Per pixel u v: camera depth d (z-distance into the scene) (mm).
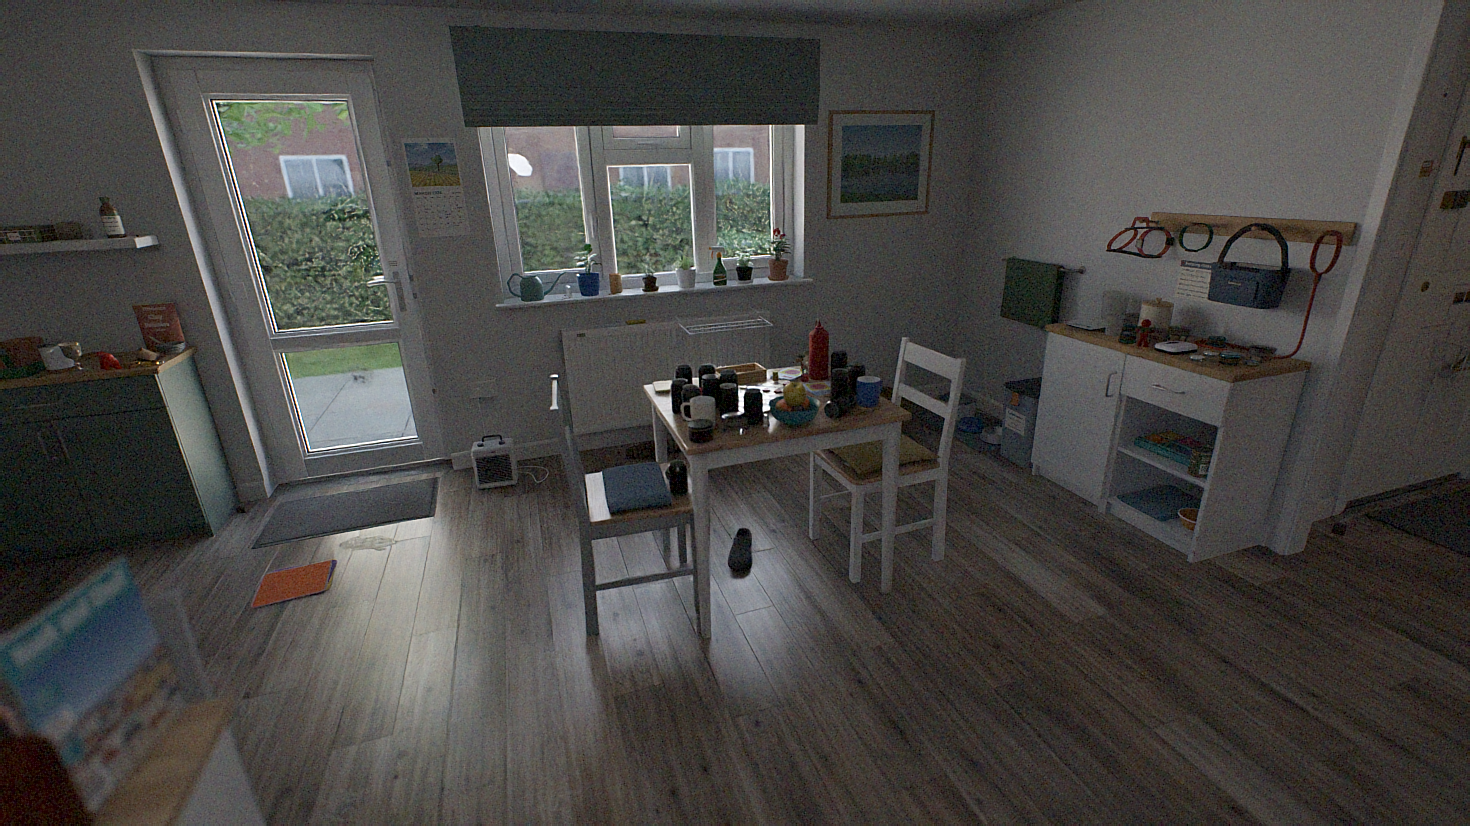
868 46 3727
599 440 3930
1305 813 1636
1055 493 3250
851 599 2496
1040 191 3659
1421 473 3142
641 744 1888
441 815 1695
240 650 2316
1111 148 3200
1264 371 2415
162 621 1162
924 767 1791
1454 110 2408
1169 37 2856
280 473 3576
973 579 2595
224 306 3245
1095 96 3244
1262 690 2017
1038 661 2160
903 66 3830
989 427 3941
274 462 3549
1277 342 2613
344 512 3251
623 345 3677
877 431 2274
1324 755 1793
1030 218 3756
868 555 2776
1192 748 1825
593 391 3699
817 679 2110
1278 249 2564
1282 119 2490
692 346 3812
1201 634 2261
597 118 3328
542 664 2209
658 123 3435
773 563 2739
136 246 2784
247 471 3375
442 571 2749
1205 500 2567
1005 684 2068
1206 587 2507
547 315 3618
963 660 2173
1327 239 2391
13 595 2669
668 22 3355
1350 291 2348
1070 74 3365
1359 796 1676
